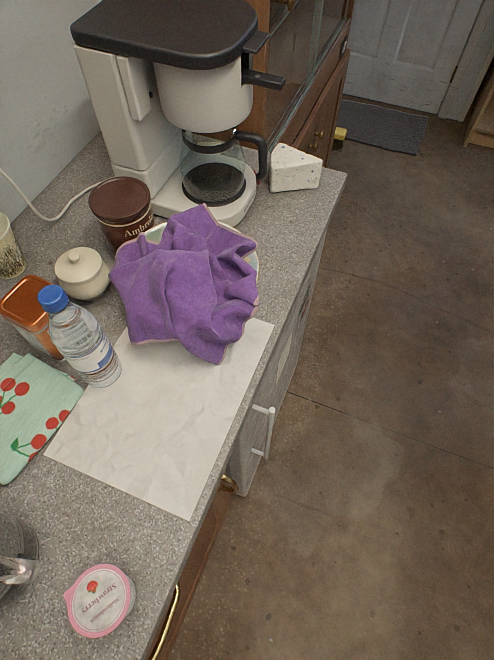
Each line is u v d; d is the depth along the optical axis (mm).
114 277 661
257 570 1324
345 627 1248
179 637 1235
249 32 598
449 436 1549
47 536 558
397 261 1984
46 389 648
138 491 587
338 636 1237
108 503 580
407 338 1765
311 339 1762
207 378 677
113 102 668
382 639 1234
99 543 554
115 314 742
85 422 639
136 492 586
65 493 586
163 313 611
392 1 2220
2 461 590
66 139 929
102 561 543
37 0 755
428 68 2411
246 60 678
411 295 1881
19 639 501
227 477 832
